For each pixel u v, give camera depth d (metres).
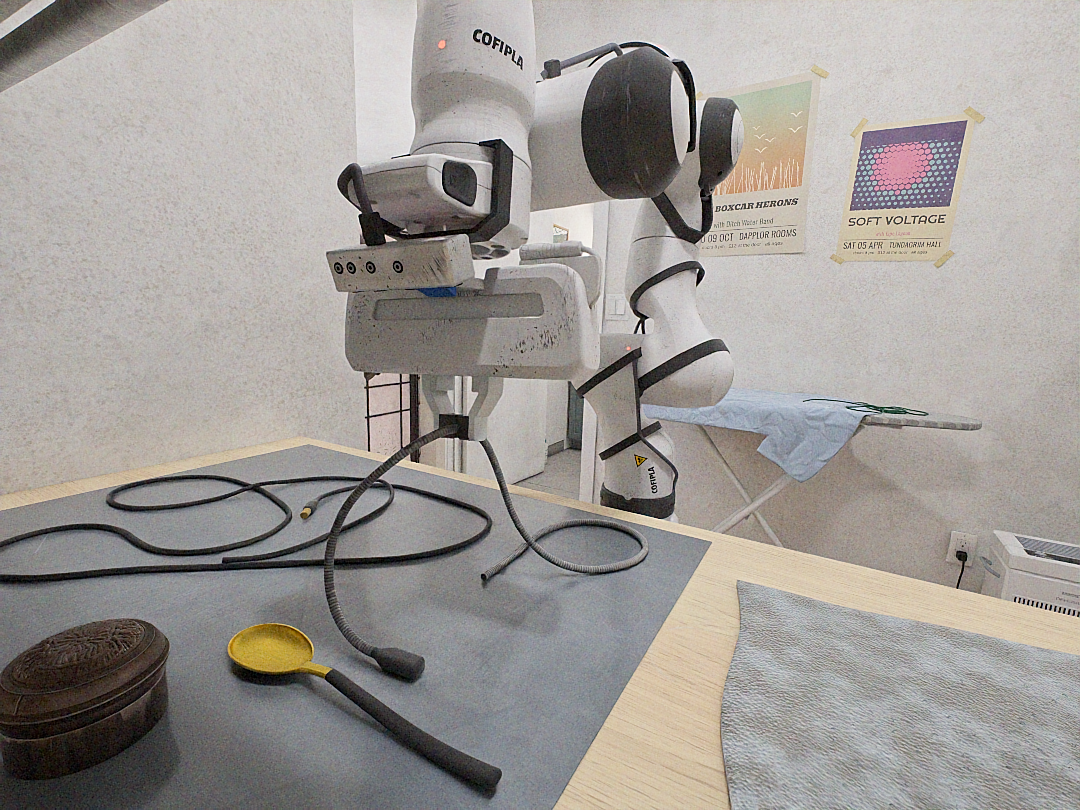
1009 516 1.695
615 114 0.348
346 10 0.889
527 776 0.247
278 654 0.325
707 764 0.258
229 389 0.792
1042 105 1.530
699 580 0.442
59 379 0.619
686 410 1.751
